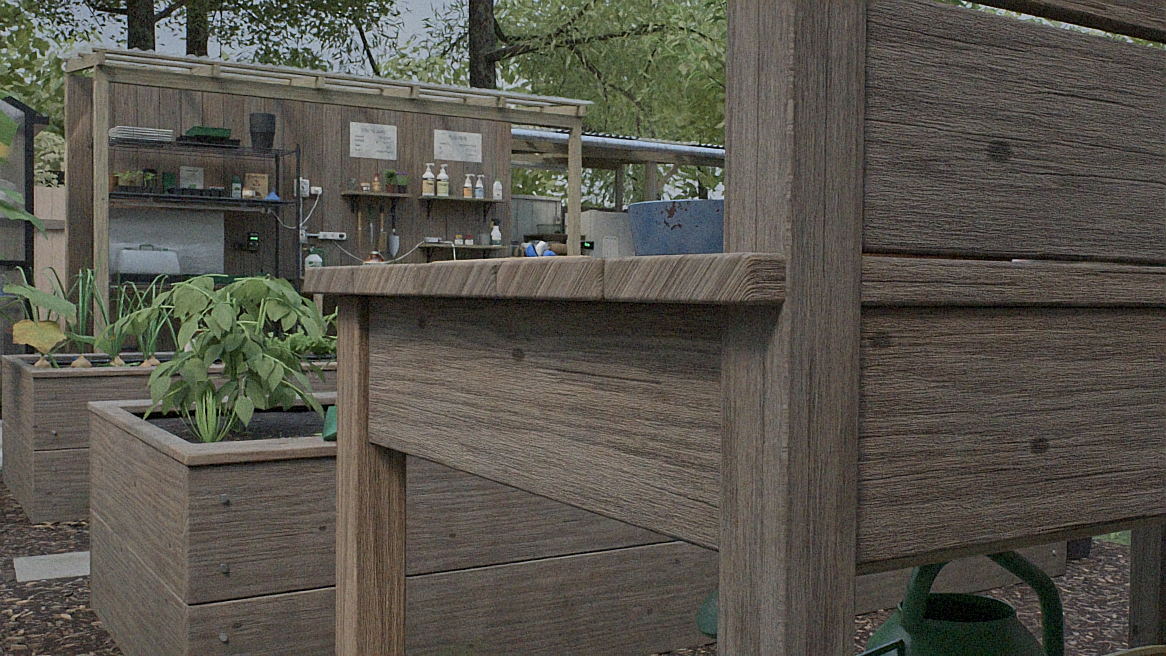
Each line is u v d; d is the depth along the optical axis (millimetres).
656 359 579
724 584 519
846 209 499
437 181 8671
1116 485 619
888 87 516
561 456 659
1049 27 575
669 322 570
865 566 547
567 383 653
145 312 2417
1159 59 626
